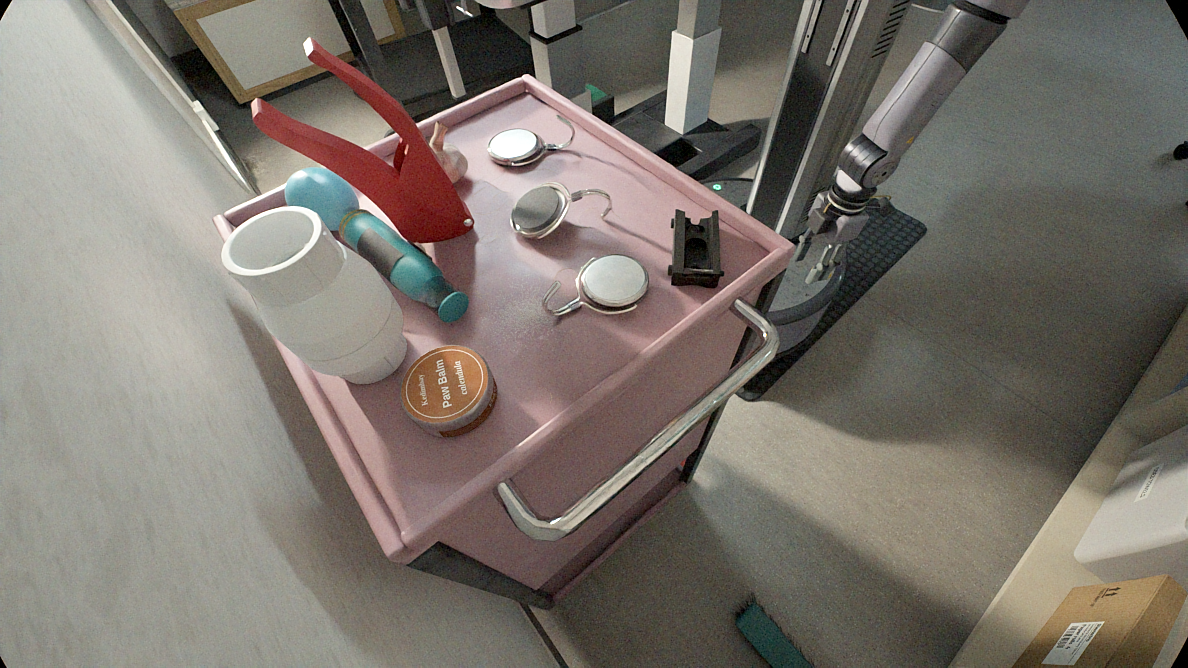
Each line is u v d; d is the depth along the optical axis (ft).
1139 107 6.090
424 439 1.145
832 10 2.550
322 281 0.936
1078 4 7.743
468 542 1.242
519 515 1.006
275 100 7.246
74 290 0.832
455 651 1.386
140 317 0.987
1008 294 4.526
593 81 7.057
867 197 2.418
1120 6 7.695
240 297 1.818
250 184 5.512
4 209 0.792
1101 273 4.611
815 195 3.473
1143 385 3.603
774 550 3.387
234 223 1.589
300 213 0.952
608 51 7.552
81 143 1.345
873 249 4.891
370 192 1.279
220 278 1.737
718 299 1.261
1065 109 6.125
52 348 0.684
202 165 3.156
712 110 6.482
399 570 1.414
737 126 6.247
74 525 0.528
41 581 0.452
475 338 1.302
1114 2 7.776
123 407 0.743
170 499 0.701
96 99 1.808
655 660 3.061
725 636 3.113
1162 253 4.714
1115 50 6.897
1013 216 5.097
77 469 0.583
